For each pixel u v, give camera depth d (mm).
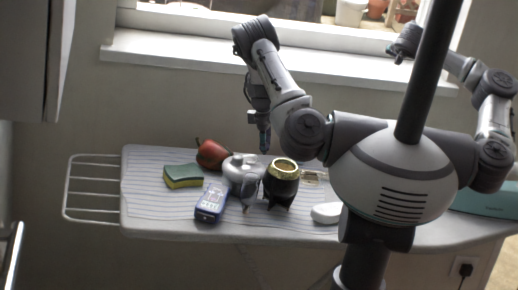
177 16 2019
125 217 1691
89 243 2183
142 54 1888
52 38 983
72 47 1883
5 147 1801
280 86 1475
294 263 2330
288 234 1746
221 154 1893
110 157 1944
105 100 1968
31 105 1024
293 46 2112
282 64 1517
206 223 1726
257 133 2082
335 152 1433
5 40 974
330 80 1999
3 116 1026
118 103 1977
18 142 1991
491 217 1963
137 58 1891
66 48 1132
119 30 1990
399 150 1397
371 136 1430
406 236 1511
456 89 2069
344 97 2065
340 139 1427
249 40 1537
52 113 1036
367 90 2065
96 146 2030
